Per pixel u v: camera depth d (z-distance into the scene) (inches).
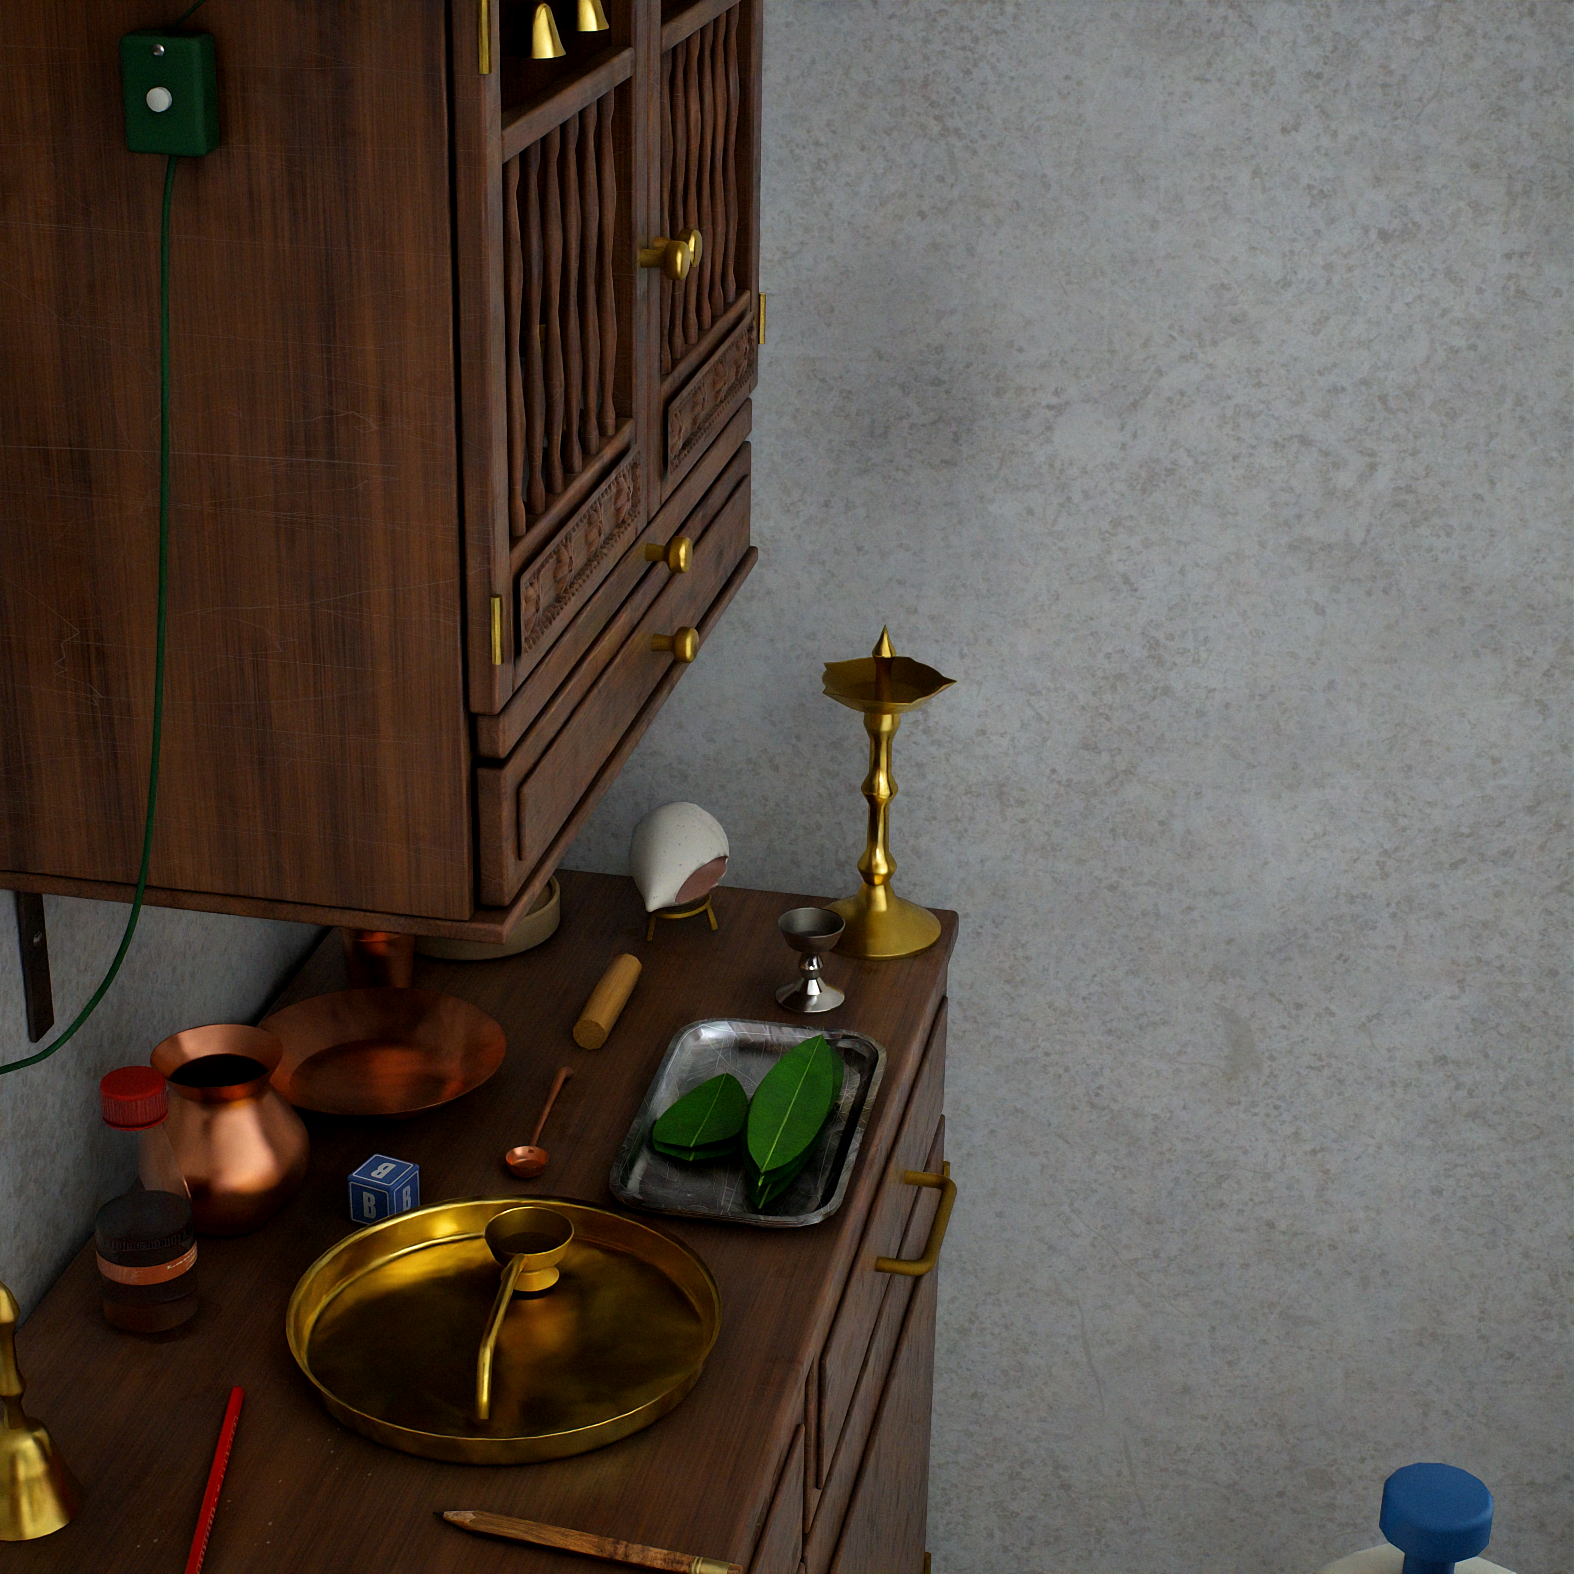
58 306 56.01
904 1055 76.83
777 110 78.02
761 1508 60.50
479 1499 59.38
